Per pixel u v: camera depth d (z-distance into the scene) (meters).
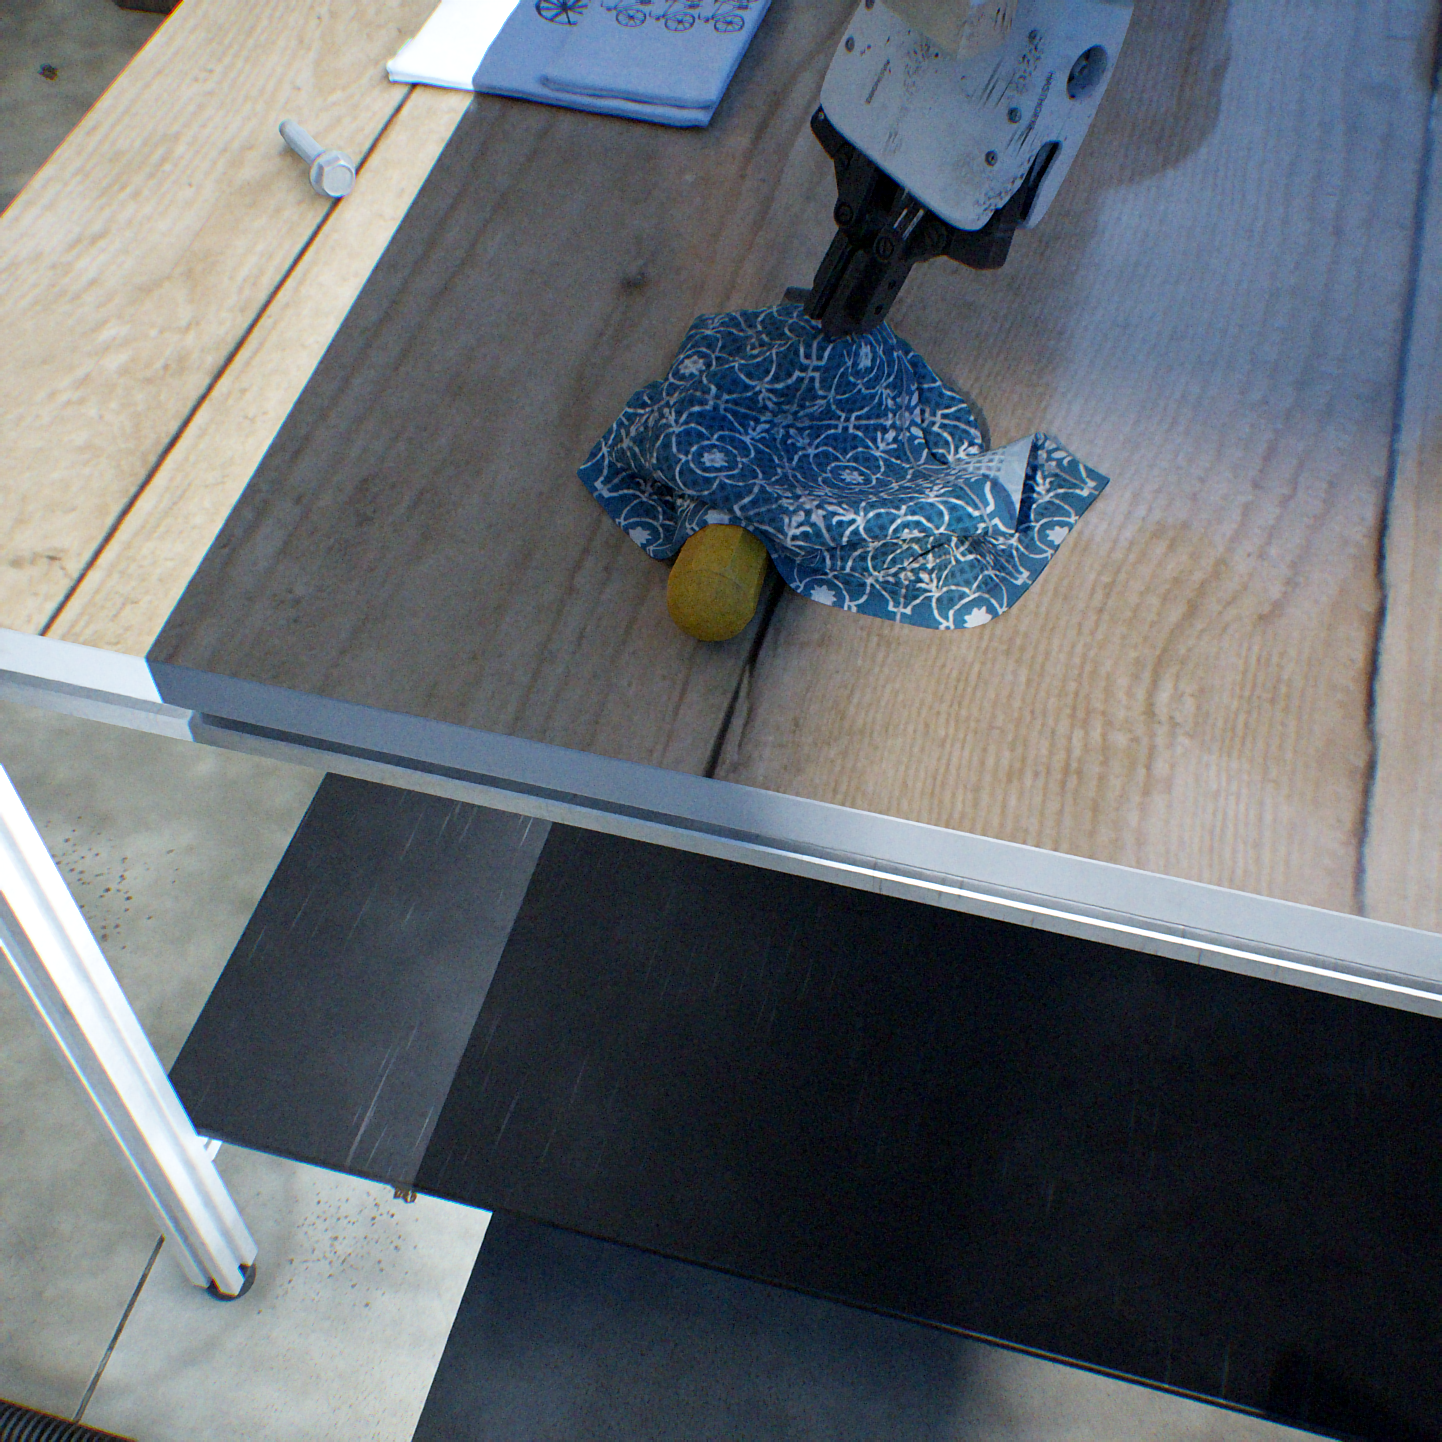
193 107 1.087
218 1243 1.462
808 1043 1.409
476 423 0.914
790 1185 1.339
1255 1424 1.457
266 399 0.929
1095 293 0.963
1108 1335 1.267
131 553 0.865
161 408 0.927
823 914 1.480
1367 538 0.851
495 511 0.876
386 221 1.016
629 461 0.850
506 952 1.466
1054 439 0.897
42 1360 1.514
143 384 0.938
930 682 0.805
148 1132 1.305
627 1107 1.380
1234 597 0.831
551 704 0.803
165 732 0.888
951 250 0.764
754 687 0.806
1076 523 0.862
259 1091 1.397
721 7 1.108
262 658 0.823
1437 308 0.948
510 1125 1.374
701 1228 1.321
